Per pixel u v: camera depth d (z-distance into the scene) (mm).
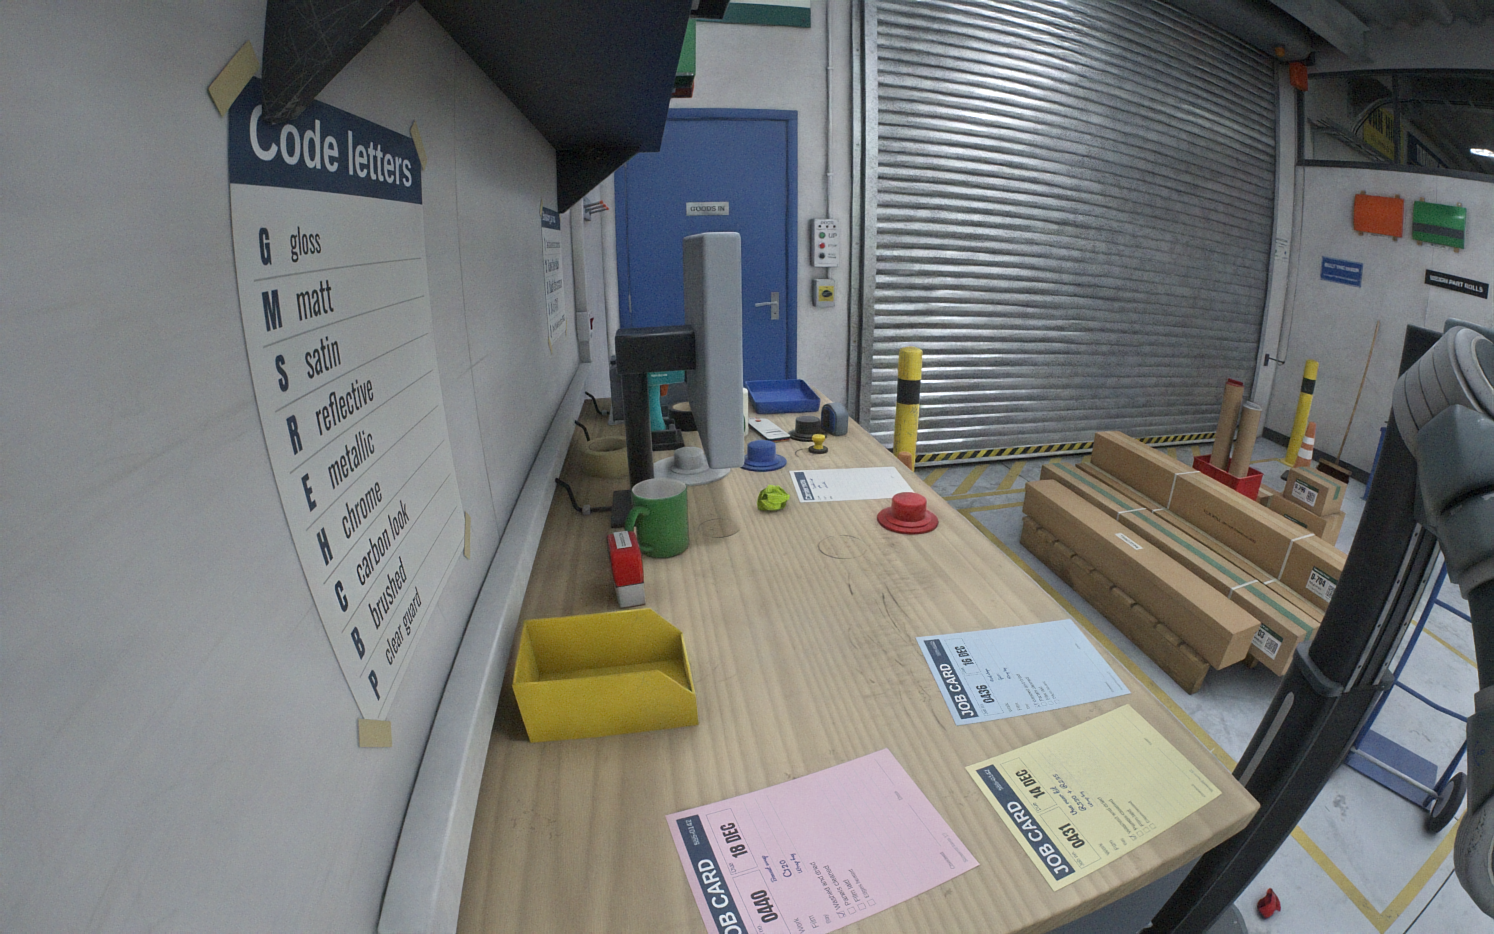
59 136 86
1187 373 3928
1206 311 3777
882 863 404
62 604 103
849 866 403
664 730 545
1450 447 258
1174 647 1788
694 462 1150
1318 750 538
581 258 1652
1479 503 231
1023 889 367
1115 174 3262
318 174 280
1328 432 3721
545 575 808
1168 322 3730
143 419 153
